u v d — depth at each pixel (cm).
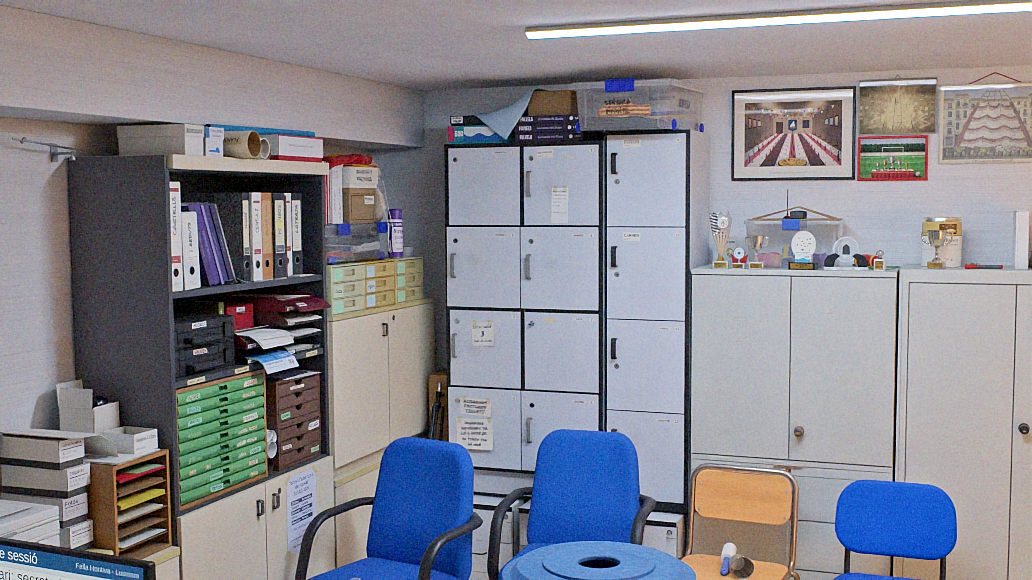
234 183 460.5
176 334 377.3
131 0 305.0
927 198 478.7
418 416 534.6
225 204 408.7
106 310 374.6
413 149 559.2
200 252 387.0
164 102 374.1
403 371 518.9
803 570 466.9
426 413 542.6
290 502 432.3
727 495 462.9
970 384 438.8
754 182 503.1
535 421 503.2
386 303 504.3
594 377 492.7
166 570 364.7
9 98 312.8
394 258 521.0
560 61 443.4
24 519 304.1
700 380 475.5
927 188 478.4
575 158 488.2
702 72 483.4
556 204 492.6
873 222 487.0
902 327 445.9
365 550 489.0
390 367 506.9
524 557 357.7
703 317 473.0
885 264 450.0
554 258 494.4
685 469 481.5
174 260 369.8
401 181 562.8
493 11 326.6
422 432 547.9
